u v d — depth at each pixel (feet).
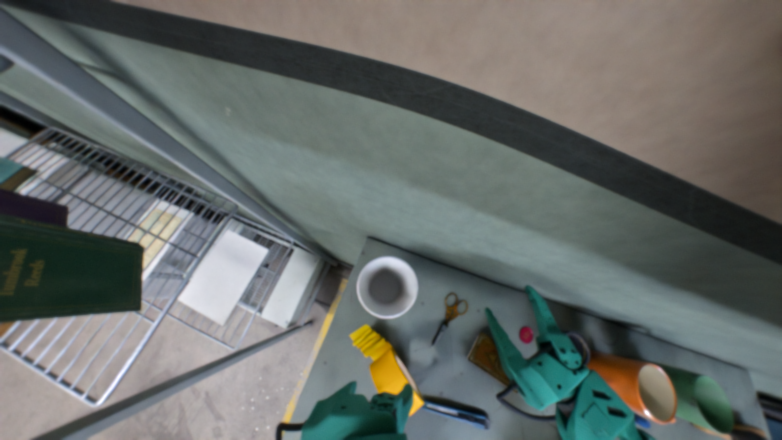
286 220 1.876
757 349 0.700
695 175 0.229
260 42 0.286
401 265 0.853
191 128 0.686
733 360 1.001
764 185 0.202
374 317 1.034
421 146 0.397
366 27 0.227
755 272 0.331
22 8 0.367
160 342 3.151
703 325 0.676
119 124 0.525
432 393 0.911
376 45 0.244
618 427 0.400
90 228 1.851
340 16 0.223
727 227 0.273
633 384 0.738
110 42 0.385
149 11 0.286
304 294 3.037
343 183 0.681
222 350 3.246
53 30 0.406
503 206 0.477
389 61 0.259
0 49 0.324
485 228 0.615
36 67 0.361
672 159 0.225
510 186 0.404
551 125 0.256
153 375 2.943
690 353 1.096
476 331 1.051
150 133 0.604
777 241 0.257
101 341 3.019
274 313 2.793
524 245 0.621
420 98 0.298
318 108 0.389
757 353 0.745
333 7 0.216
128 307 0.845
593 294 0.804
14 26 0.322
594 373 0.484
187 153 0.745
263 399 3.035
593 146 0.257
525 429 0.872
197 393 2.936
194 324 3.347
